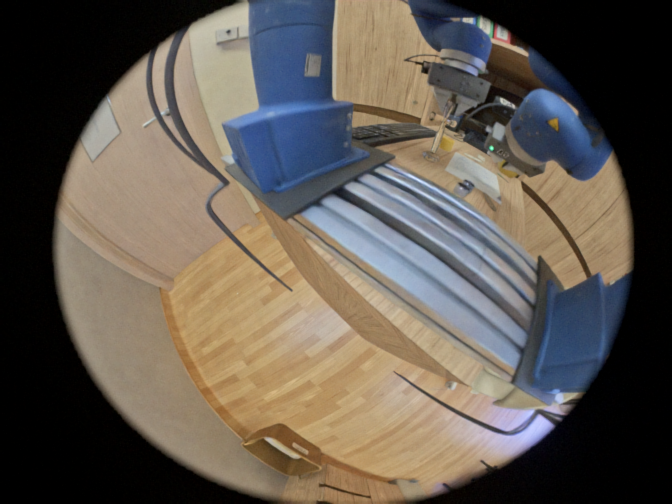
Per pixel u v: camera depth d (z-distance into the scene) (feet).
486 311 0.284
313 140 0.387
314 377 1.985
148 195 1.319
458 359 0.323
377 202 0.465
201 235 2.813
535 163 0.275
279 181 0.458
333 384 1.924
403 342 0.463
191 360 1.705
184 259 2.747
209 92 0.863
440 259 0.452
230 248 3.269
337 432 1.303
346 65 1.408
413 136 1.125
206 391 1.325
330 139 0.419
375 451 0.934
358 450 0.979
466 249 0.409
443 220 0.437
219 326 2.311
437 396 1.641
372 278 0.420
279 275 2.976
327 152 0.456
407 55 0.785
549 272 0.308
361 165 0.550
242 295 2.708
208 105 1.037
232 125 0.273
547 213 0.986
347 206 0.452
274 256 3.195
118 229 0.971
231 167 0.581
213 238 3.135
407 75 1.114
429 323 0.357
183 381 1.081
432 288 0.325
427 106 1.388
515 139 0.278
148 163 1.001
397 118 1.958
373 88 1.628
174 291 2.544
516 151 0.320
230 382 1.701
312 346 2.298
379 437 1.191
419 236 0.429
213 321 2.345
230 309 2.530
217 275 2.891
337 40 0.886
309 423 1.409
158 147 0.986
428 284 0.332
